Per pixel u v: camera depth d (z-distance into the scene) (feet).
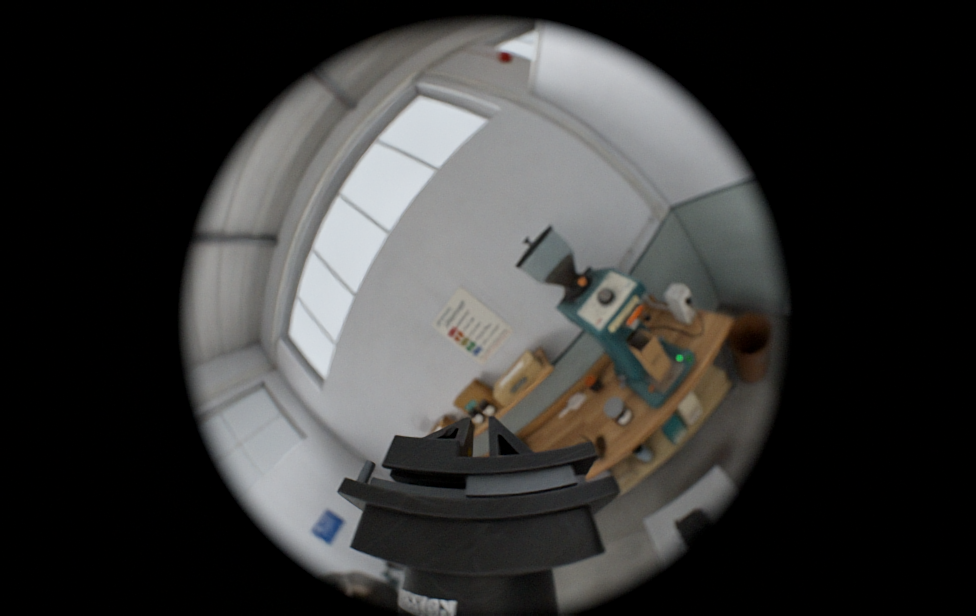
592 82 1.205
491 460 0.187
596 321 1.786
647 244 2.723
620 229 2.746
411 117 2.834
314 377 4.609
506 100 2.261
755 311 1.500
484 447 4.119
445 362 3.651
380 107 2.312
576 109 1.998
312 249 3.808
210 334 1.961
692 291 2.753
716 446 1.322
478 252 3.128
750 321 1.285
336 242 3.758
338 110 2.141
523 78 1.999
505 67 1.905
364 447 4.789
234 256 2.190
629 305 1.605
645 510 1.676
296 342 4.695
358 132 2.529
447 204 2.970
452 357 3.611
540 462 0.177
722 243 1.712
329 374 4.171
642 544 1.111
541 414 3.676
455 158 2.733
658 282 2.857
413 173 3.252
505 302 3.280
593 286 2.004
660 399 1.669
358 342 3.785
